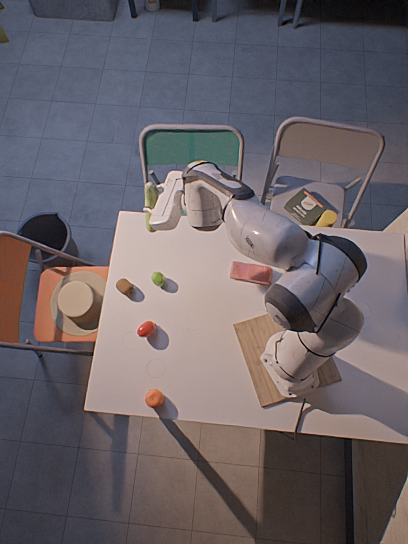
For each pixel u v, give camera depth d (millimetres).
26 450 1941
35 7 2783
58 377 2050
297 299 686
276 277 1433
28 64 2726
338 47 2724
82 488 1883
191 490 1872
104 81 2666
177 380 1324
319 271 699
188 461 1912
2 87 2666
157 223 1115
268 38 2762
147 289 1428
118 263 1462
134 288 1430
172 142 1641
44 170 2451
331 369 1318
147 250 1476
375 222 2298
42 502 1867
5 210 2367
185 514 1841
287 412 1286
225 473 1892
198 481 1884
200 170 933
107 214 2346
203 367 1336
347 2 2857
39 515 1850
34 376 2054
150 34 2793
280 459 1908
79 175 2435
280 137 1647
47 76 2689
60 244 2277
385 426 1267
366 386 1307
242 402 1298
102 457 1925
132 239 1492
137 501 1861
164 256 1467
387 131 2497
